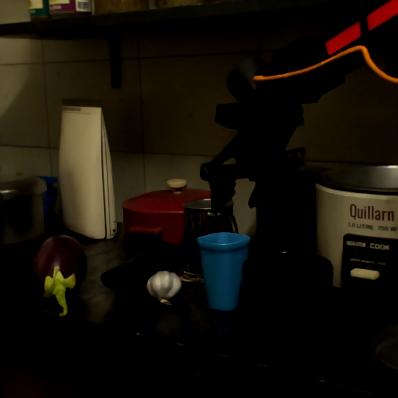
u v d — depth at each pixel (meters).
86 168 1.419
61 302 1.005
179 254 1.020
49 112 1.706
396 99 1.197
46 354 1.065
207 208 1.098
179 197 1.276
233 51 1.372
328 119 1.276
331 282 0.905
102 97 1.596
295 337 0.881
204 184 1.463
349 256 0.926
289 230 1.162
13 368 1.118
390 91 1.201
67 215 1.498
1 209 1.157
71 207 1.479
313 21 1.265
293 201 1.153
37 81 1.714
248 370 0.815
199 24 1.255
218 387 0.845
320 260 0.954
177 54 1.453
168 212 1.224
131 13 1.205
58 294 1.017
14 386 1.123
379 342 0.845
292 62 0.884
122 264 1.032
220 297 0.969
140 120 1.540
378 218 0.903
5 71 1.777
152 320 0.958
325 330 0.902
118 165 1.599
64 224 1.523
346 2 0.977
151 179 1.547
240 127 1.017
